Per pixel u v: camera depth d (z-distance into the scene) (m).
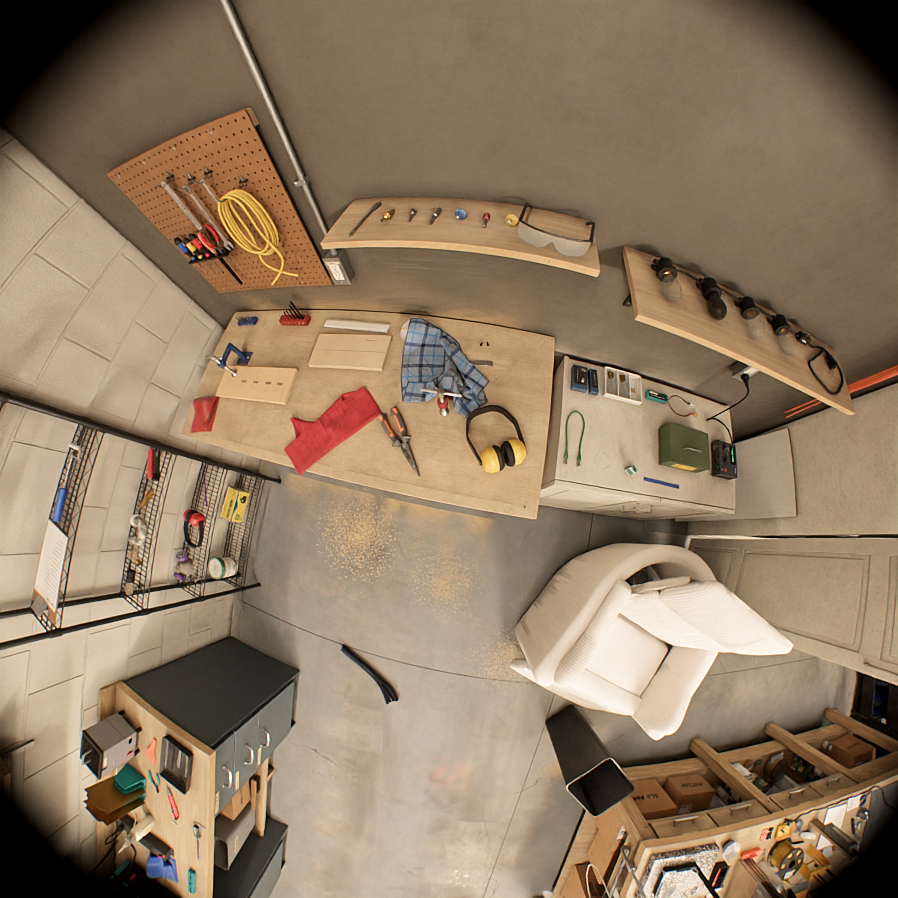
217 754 0.618
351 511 1.698
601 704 0.985
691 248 0.462
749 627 0.563
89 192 0.357
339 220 0.510
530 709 1.347
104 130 0.236
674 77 0.187
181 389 1.031
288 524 1.676
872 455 0.502
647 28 0.145
